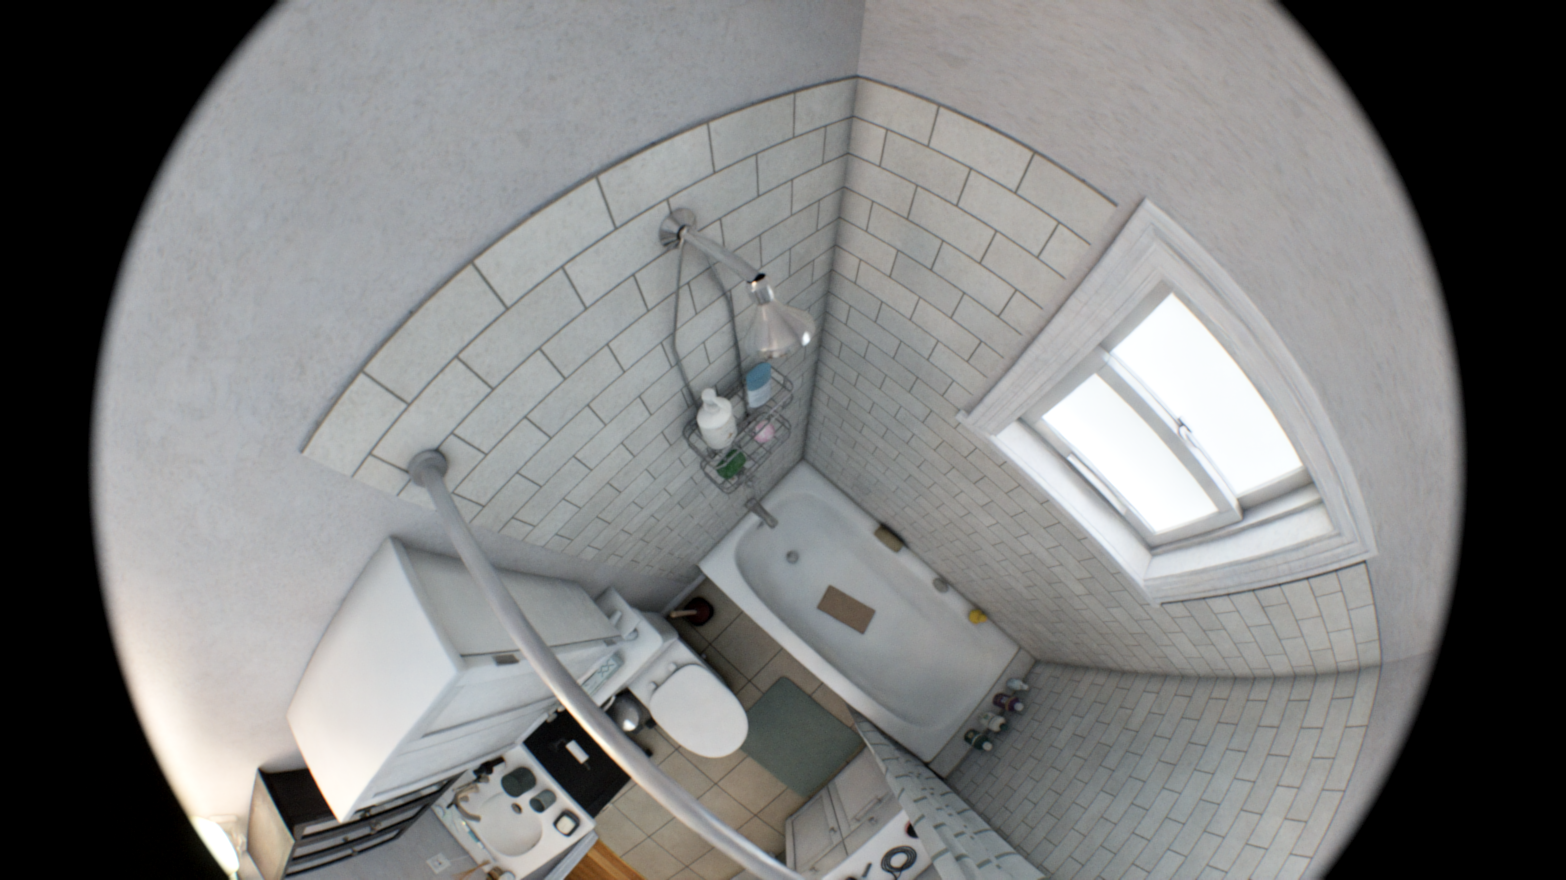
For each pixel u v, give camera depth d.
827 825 1.380
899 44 0.349
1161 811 0.472
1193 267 0.294
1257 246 0.200
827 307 0.985
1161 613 0.737
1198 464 0.535
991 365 0.728
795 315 0.463
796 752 1.884
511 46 0.156
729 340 0.759
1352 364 0.131
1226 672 0.585
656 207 0.409
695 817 0.259
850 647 2.042
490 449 0.460
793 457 1.876
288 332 0.160
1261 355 0.268
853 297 0.884
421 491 0.393
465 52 0.133
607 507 0.831
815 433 1.681
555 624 0.667
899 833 1.068
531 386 0.455
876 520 1.921
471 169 0.223
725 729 1.560
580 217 0.344
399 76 0.108
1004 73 0.300
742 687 2.026
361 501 0.321
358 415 0.265
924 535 1.621
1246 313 0.257
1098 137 0.285
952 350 0.782
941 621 1.997
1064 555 0.956
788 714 1.964
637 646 1.393
